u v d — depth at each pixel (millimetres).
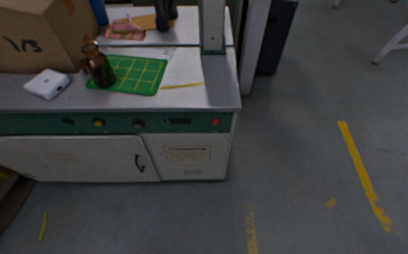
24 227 1143
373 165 1378
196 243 1115
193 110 655
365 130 1539
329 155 1418
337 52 2067
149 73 721
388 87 1802
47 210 1189
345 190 1282
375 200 1248
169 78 714
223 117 707
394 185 1303
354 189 1285
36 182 1280
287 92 1739
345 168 1365
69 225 1147
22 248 1094
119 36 843
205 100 662
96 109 644
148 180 1127
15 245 1103
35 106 639
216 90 687
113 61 754
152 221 1173
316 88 1771
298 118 1590
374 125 1566
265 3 1115
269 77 1836
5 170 1151
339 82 1821
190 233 1142
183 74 727
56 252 1076
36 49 642
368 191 1278
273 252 1093
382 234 1147
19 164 949
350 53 2066
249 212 1207
